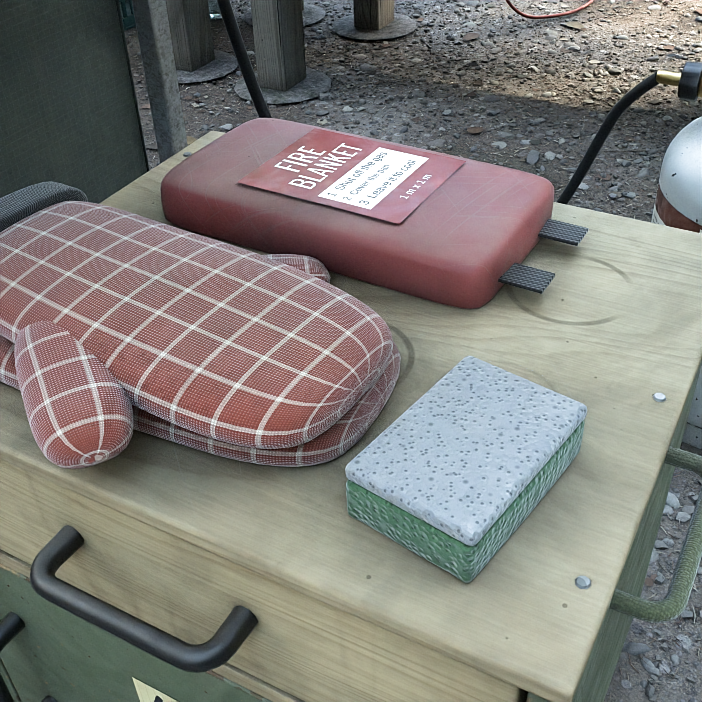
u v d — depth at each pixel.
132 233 0.505
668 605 0.456
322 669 0.422
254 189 0.579
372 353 0.426
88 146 0.788
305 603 0.395
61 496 0.454
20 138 0.718
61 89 0.742
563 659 0.339
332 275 0.558
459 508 0.359
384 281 0.538
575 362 0.481
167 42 0.804
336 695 0.429
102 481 0.423
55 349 0.430
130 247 0.491
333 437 0.419
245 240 0.581
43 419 0.398
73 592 0.436
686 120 1.693
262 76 1.851
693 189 0.834
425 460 0.381
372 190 0.568
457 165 0.592
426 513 0.360
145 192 0.656
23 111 0.713
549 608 0.358
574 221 0.601
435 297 0.525
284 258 0.539
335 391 0.405
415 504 0.363
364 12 2.124
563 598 0.361
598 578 0.368
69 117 0.759
